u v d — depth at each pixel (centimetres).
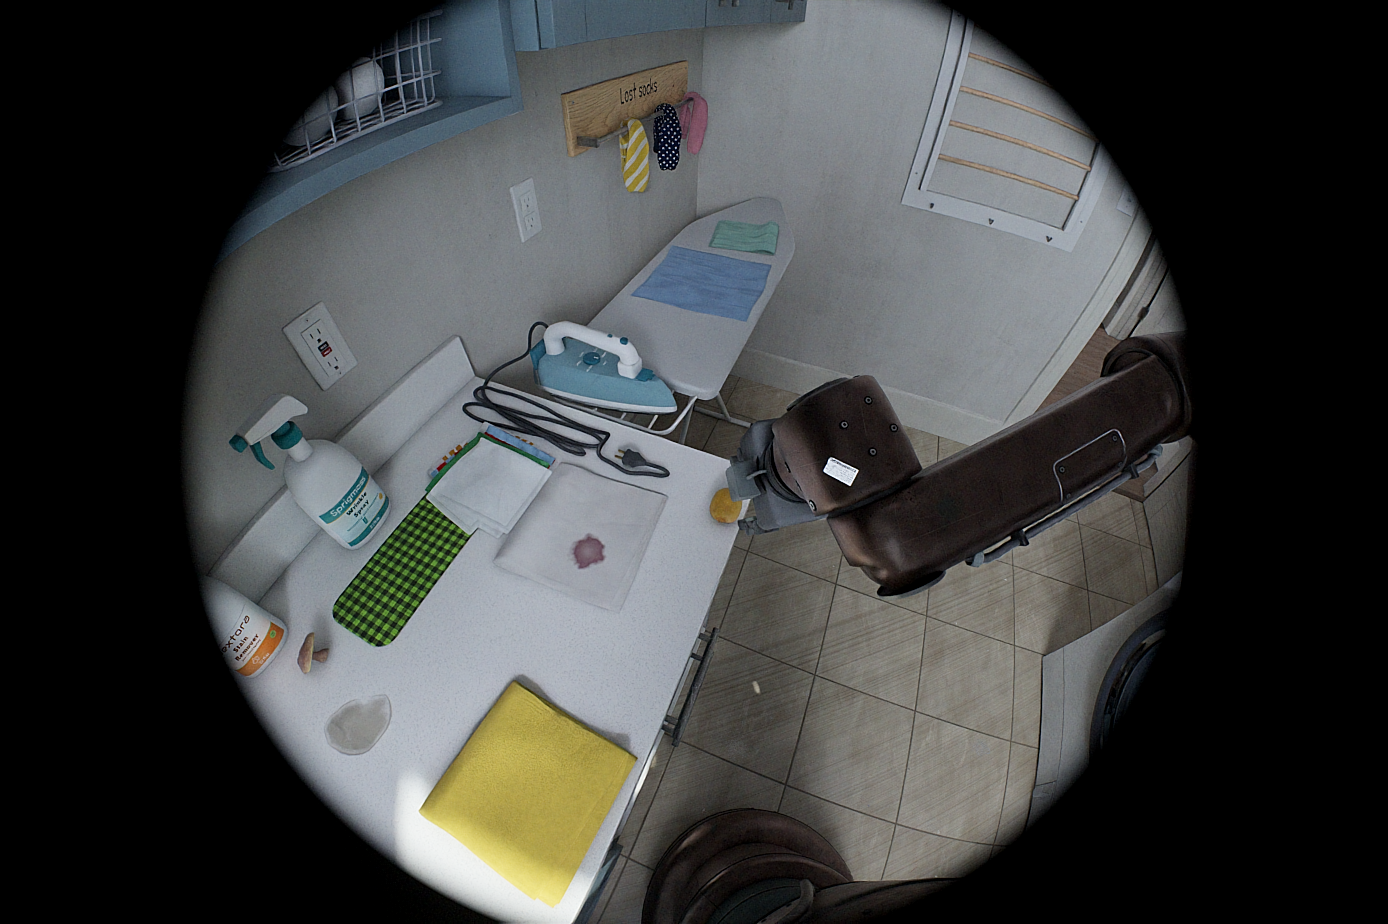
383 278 63.9
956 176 132.0
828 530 171.6
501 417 81.2
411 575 60.5
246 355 48.0
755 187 160.7
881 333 183.1
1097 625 145.7
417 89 44.4
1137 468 26.1
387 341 68.4
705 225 139.8
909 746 123.2
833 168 145.7
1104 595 153.7
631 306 108.0
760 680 135.9
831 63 122.9
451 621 56.9
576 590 60.0
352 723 47.4
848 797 114.5
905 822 109.5
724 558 64.4
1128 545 168.0
